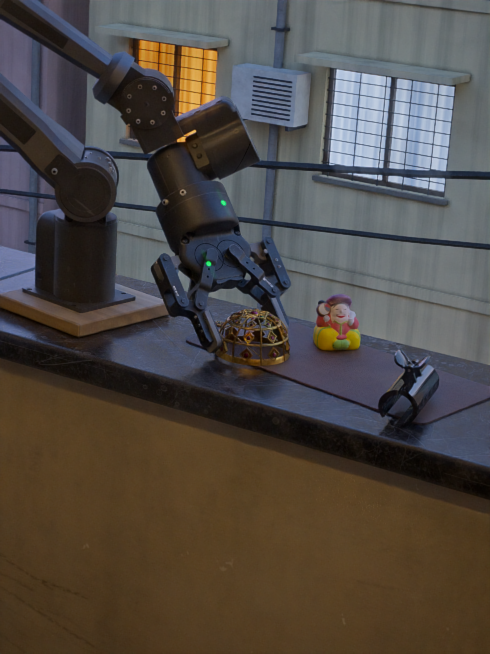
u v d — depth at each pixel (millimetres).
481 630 1338
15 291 1613
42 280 1608
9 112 1518
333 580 1410
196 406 1422
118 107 1527
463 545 1328
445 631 1358
